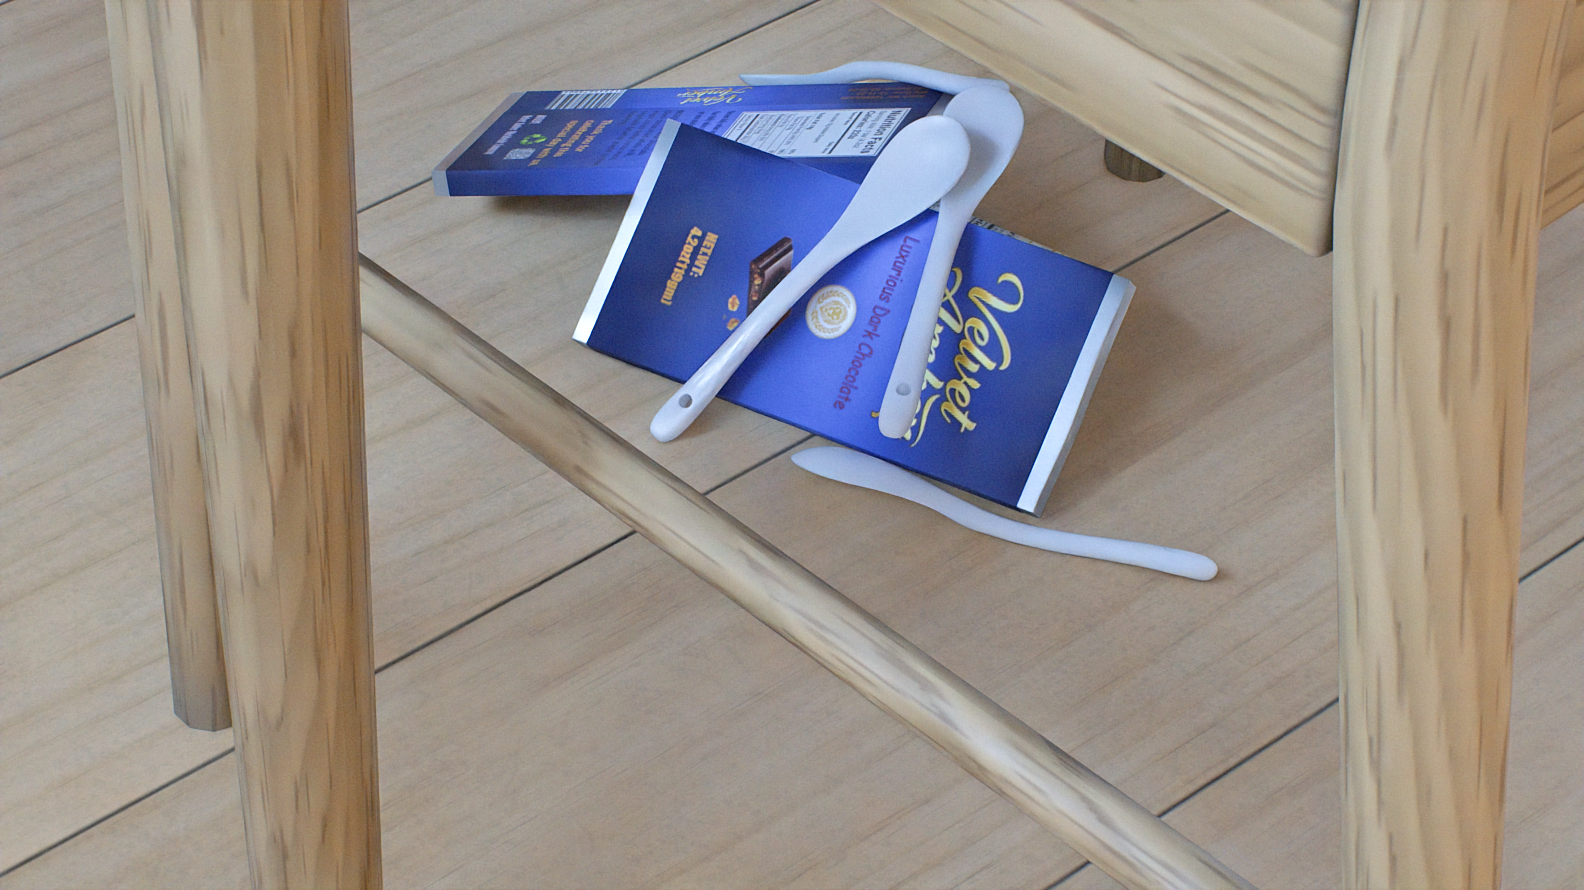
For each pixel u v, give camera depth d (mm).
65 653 1078
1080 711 1064
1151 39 629
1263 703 1067
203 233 757
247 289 762
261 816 870
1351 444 627
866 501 1135
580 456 847
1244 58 614
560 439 851
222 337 773
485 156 1229
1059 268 1136
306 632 826
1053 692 1070
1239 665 1080
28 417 1162
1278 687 1073
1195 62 623
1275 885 1011
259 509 802
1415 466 619
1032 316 1135
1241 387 1181
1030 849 1021
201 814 1027
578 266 1227
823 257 1147
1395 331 605
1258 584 1107
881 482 1122
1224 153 628
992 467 1128
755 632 1088
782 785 1039
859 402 1146
